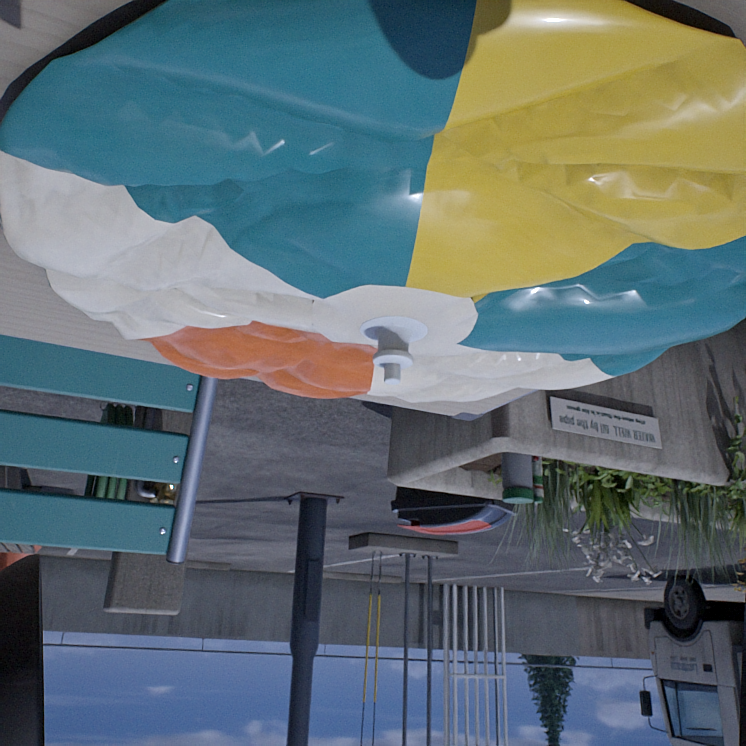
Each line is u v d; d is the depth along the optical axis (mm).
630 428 1522
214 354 422
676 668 9350
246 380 2671
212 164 248
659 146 225
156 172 250
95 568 11271
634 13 185
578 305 332
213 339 411
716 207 260
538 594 14581
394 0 186
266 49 198
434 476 1821
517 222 280
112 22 213
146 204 279
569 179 252
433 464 1604
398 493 2670
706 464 1591
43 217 291
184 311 369
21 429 777
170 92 231
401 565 10014
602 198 256
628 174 253
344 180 264
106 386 800
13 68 233
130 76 224
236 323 382
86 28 216
